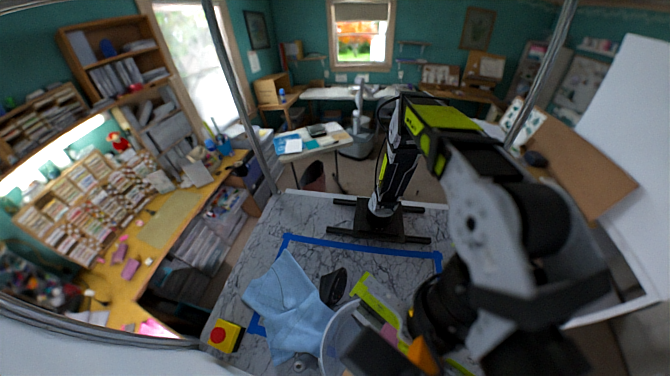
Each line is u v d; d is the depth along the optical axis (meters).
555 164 0.848
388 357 0.092
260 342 0.369
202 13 1.206
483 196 0.087
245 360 0.333
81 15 0.415
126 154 0.800
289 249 0.576
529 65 1.886
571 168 0.731
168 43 1.013
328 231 0.613
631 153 0.401
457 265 0.117
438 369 0.061
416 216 0.644
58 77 0.416
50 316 0.084
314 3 2.080
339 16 2.179
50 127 0.398
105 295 0.501
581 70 1.162
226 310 0.425
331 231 0.604
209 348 0.345
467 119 0.177
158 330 0.446
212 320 0.401
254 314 0.422
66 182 0.487
